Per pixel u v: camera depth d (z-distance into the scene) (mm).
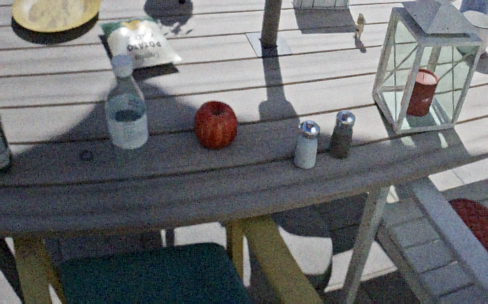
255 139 875
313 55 1162
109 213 626
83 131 749
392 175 880
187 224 678
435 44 914
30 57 856
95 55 940
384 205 1128
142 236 1336
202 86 962
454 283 1016
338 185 828
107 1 1131
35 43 900
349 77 1130
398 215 1173
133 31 980
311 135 810
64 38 952
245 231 773
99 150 728
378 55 1227
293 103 993
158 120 841
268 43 1138
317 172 843
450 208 934
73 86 836
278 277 706
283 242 773
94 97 833
